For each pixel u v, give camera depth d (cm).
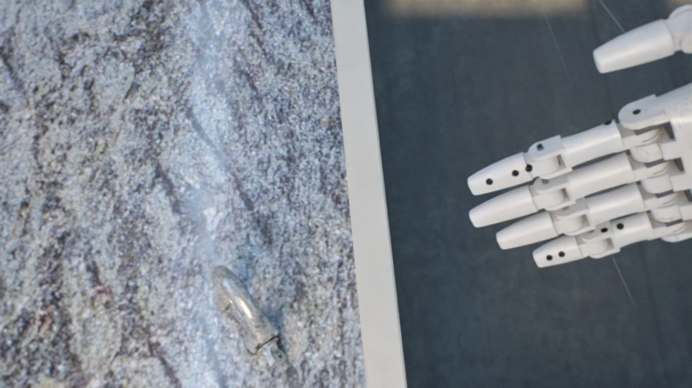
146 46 50.6
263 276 45.1
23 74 49.1
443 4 149.6
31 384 41.8
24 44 50.0
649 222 36.2
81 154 47.3
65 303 43.6
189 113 48.9
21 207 45.7
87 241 45.1
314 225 46.5
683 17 27.6
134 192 46.5
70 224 45.5
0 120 47.8
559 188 35.1
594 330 126.3
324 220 46.7
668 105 32.1
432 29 147.2
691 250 133.1
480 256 129.9
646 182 34.6
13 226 45.2
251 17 52.0
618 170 34.2
